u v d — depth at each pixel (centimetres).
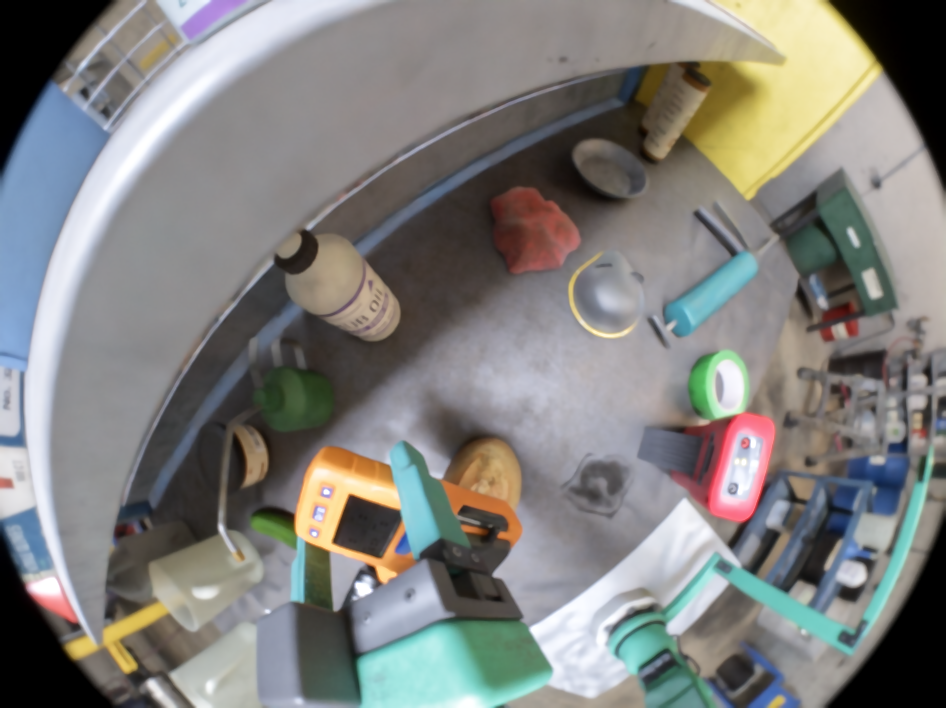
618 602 40.0
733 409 31.6
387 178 35.8
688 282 39.5
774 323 37.6
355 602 6.6
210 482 28.7
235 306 32.4
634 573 43.3
